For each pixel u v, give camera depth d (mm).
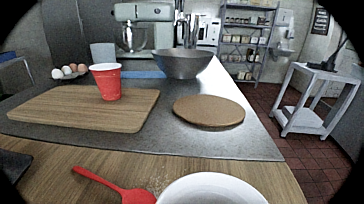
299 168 1227
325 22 2111
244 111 418
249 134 342
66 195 198
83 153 275
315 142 1537
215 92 560
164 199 113
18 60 1448
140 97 465
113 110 390
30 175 219
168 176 239
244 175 243
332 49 2183
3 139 289
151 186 222
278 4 2115
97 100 439
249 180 234
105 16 2202
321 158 1321
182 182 127
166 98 502
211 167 258
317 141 1551
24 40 2083
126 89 520
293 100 2521
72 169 241
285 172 246
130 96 470
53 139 304
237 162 268
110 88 413
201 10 2655
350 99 1240
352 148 1179
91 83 615
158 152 287
